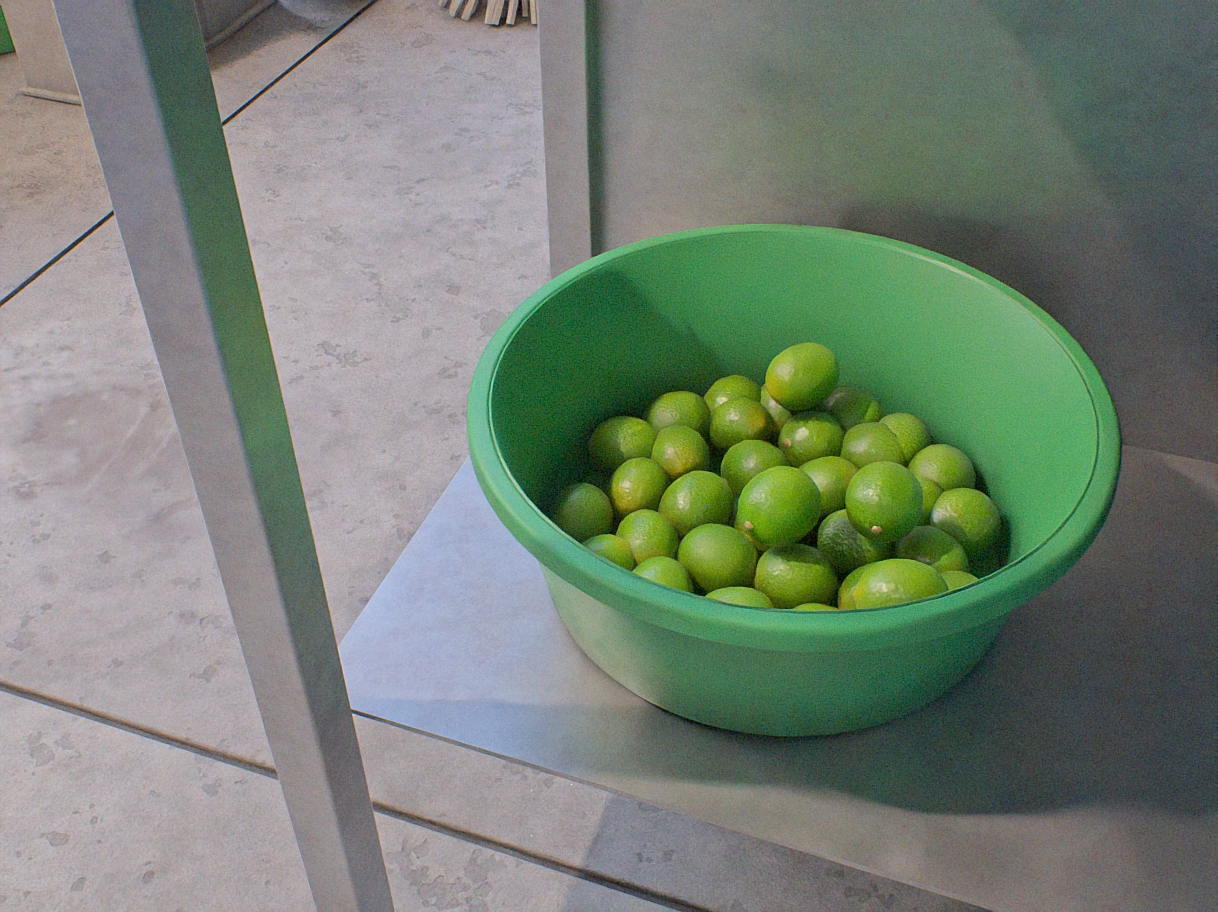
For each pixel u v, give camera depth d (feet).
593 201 2.870
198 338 1.666
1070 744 2.207
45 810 2.989
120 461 3.869
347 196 4.971
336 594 3.466
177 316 1.654
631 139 2.783
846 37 2.488
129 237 1.597
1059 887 2.013
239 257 1.663
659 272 2.646
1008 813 2.110
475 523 2.615
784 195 2.739
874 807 2.120
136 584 3.502
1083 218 2.545
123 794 3.017
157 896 2.826
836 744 2.212
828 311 2.711
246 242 1.670
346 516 3.684
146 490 3.774
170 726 3.157
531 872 2.855
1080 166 2.485
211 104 1.543
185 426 1.785
